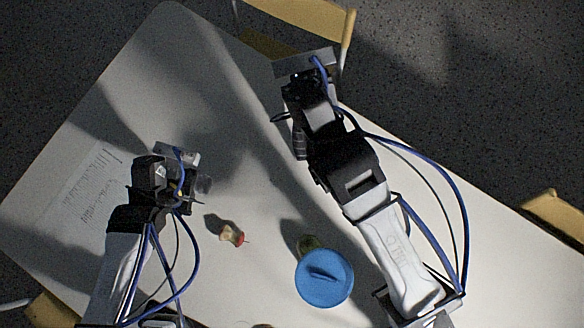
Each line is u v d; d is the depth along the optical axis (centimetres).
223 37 116.8
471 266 101.3
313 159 58.7
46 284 105.8
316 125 55.9
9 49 186.4
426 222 104.0
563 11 176.0
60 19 188.0
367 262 102.8
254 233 105.7
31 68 183.9
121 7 187.4
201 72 115.0
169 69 115.7
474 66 173.2
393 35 177.8
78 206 109.3
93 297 63.9
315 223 105.3
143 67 116.3
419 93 172.1
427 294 57.1
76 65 182.9
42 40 186.4
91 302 63.5
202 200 108.0
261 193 107.6
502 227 102.7
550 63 171.8
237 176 108.8
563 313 98.0
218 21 183.4
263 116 111.6
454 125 168.7
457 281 56.2
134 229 71.5
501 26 176.1
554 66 171.4
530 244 101.6
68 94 180.4
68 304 104.5
